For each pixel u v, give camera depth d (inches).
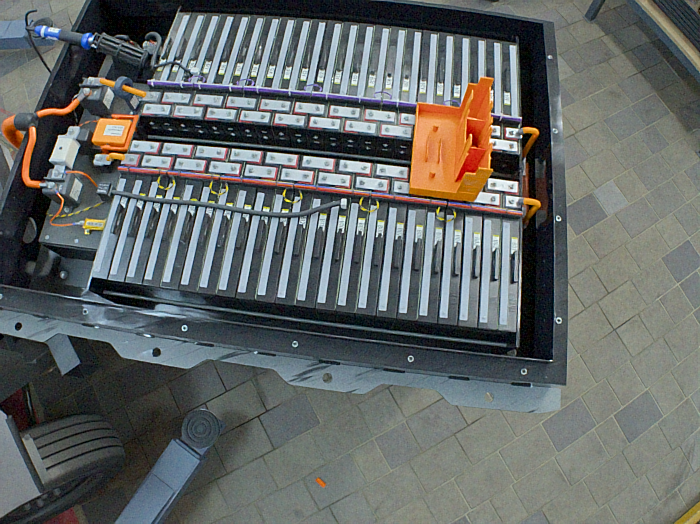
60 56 40.36
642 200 72.05
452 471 60.51
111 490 59.59
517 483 59.90
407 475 60.44
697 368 63.95
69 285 41.08
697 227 70.69
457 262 33.82
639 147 75.02
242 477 60.34
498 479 60.11
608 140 75.37
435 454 61.20
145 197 35.54
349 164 36.57
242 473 60.49
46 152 39.32
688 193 72.53
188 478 53.75
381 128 37.71
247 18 41.31
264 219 35.41
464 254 34.54
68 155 36.73
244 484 60.07
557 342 32.47
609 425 61.90
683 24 68.40
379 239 34.34
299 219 35.42
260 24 41.06
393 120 37.75
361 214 35.52
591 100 77.75
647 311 66.65
